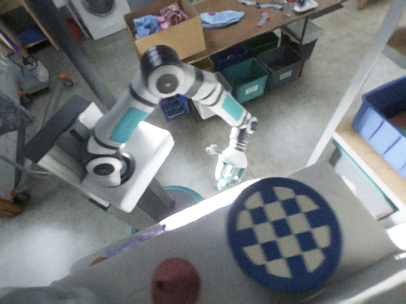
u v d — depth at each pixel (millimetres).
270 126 2200
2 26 3065
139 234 964
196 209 980
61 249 1905
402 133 763
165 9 1684
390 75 2284
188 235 445
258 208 374
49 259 1878
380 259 374
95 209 2046
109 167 710
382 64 2374
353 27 2741
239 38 1758
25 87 2897
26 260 1904
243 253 343
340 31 2740
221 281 396
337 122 951
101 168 699
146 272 422
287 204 369
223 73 2530
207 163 2104
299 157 1989
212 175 2034
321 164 475
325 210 355
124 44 3334
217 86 633
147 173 828
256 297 375
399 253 356
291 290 309
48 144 696
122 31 3533
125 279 422
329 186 449
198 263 416
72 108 763
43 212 2115
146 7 1718
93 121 799
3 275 1867
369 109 856
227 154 850
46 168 700
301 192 376
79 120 747
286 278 318
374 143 910
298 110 2243
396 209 912
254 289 382
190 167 2111
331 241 332
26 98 2900
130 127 634
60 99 2924
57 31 588
